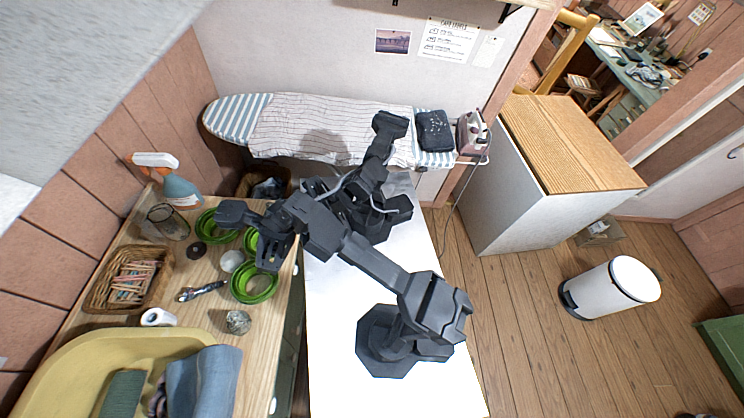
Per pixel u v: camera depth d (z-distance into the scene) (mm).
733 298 1983
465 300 500
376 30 1076
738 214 1988
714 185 1970
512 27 1078
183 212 874
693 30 2345
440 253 1909
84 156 657
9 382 538
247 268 750
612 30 2749
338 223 463
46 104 305
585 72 3280
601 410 1504
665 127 1495
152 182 855
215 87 1258
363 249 466
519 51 1141
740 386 1646
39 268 577
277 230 473
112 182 741
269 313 745
